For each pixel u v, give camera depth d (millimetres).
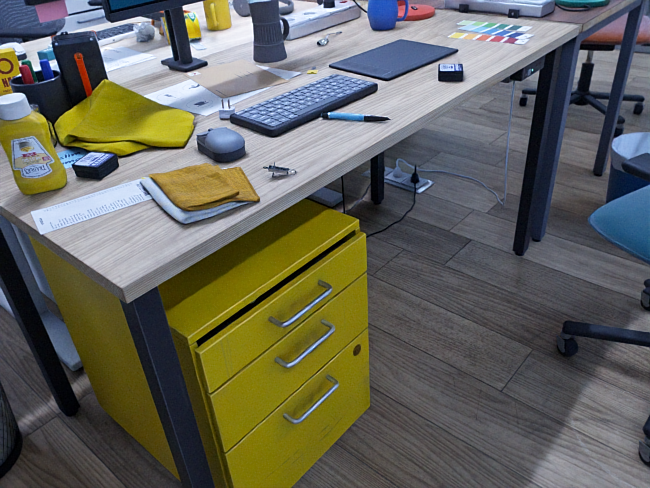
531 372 1479
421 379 1481
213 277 924
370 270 1888
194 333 817
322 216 1065
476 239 2005
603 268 1825
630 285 1748
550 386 1437
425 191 2314
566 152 2537
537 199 1886
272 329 925
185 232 749
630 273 1796
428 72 1250
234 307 863
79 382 1541
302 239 1003
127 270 684
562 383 1442
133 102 1077
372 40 1501
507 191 2276
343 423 1239
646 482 1206
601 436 1306
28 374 1578
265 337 918
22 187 854
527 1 1602
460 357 1537
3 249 1168
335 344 1098
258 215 791
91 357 1227
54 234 764
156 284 692
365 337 1184
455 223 2100
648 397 1391
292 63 1367
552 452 1279
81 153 983
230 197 784
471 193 2279
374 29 1591
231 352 864
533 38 1428
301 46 1491
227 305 862
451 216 2142
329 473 1267
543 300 1713
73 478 1294
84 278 1000
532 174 1732
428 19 1660
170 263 698
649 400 1383
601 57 3649
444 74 1184
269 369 956
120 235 752
